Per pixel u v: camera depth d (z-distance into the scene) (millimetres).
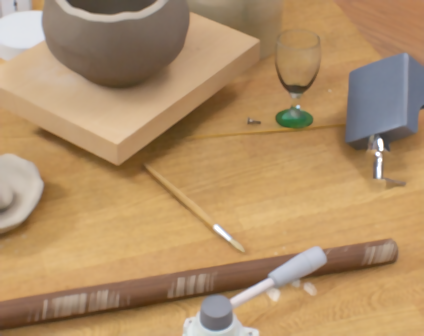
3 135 1550
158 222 1417
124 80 1450
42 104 1452
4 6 1759
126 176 1488
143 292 1281
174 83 1503
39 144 1537
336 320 1293
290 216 1437
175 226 1412
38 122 1467
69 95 1470
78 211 1428
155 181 1482
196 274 1301
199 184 1481
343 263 1340
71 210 1429
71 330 1264
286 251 1383
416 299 1326
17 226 1401
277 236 1405
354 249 1347
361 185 1493
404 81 1511
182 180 1486
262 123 1597
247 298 1186
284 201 1460
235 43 1590
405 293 1333
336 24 1826
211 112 1614
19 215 1365
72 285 1321
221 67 1539
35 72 1510
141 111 1448
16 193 1432
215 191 1471
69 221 1412
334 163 1529
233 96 1648
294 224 1424
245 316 1292
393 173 1517
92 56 1407
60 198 1447
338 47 1769
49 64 1527
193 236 1398
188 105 1499
